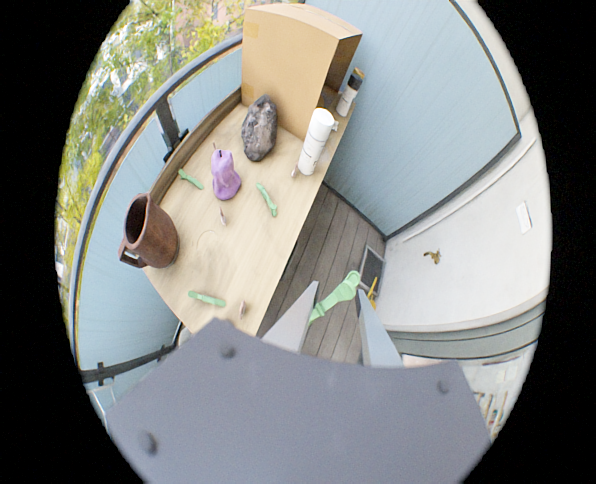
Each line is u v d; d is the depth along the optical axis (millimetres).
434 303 764
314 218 1511
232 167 401
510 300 188
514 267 202
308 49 328
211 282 386
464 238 663
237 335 56
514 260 209
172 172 393
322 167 591
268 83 464
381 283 1483
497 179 393
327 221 1542
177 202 405
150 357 502
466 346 461
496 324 284
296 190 532
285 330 100
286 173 540
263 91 497
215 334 53
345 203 1662
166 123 310
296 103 487
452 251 750
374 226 1605
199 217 419
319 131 402
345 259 1490
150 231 230
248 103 565
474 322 427
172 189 408
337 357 1223
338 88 767
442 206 973
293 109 510
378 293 1441
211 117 463
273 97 503
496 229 387
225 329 57
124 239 187
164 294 327
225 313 376
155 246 255
